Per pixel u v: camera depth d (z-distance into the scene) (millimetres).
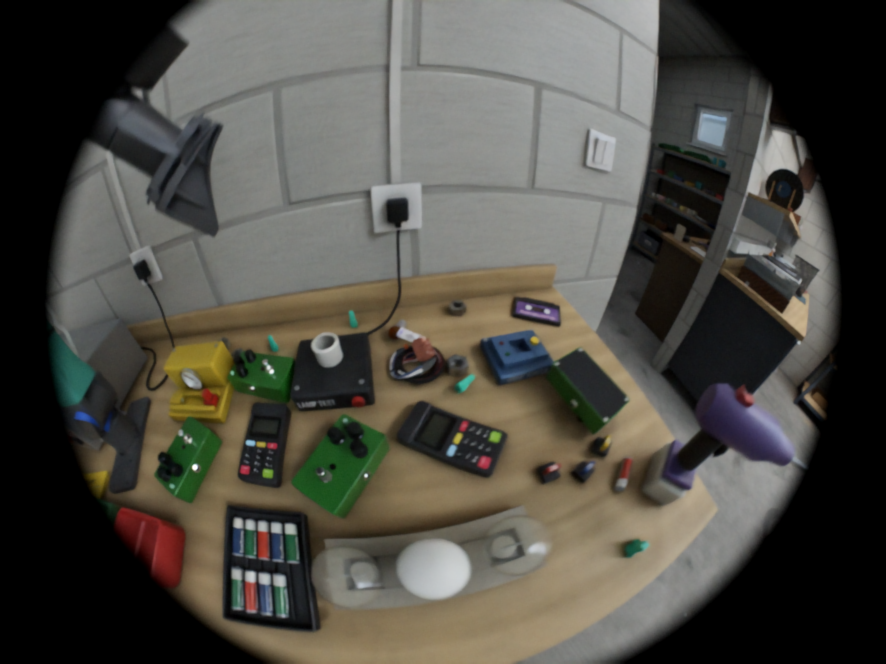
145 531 103
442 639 108
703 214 2159
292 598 120
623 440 292
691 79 1469
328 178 375
